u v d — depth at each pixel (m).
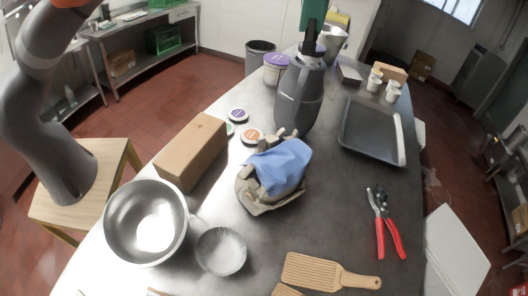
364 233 0.487
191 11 2.134
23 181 0.750
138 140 1.486
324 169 0.609
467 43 3.250
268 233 0.443
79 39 1.123
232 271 0.351
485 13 2.665
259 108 0.742
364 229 0.495
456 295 0.762
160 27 2.360
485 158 2.486
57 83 1.190
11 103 0.145
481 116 3.353
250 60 2.128
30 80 0.195
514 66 2.447
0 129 0.125
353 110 0.861
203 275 0.343
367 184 0.601
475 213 1.685
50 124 0.311
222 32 2.455
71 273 0.218
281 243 0.433
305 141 0.674
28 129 0.211
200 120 0.521
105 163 0.523
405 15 3.470
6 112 0.134
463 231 1.028
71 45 1.019
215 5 2.213
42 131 0.265
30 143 0.224
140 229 0.361
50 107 1.180
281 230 0.455
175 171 0.401
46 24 0.137
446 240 0.969
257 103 0.760
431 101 3.300
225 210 0.458
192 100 1.979
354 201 0.551
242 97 0.768
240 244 0.396
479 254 0.913
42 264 0.505
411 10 3.354
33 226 0.618
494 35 2.836
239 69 2.584
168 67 2.340
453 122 2.975
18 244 0.429
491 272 1.199
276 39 2.311
